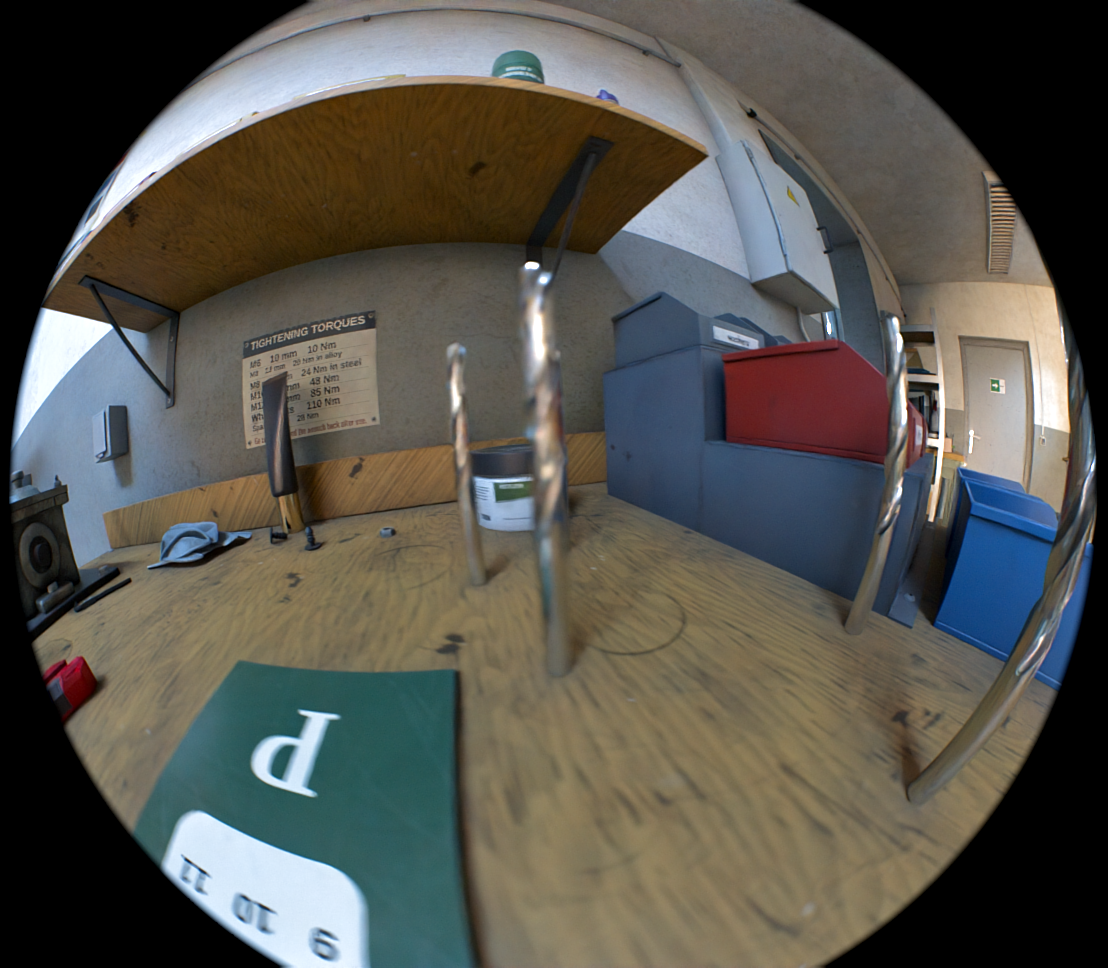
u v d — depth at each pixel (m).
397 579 0.171
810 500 0.126
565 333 0.392
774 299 0.531
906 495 0.073
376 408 0.329
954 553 0.060
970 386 0.891
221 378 0.233
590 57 0.226
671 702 0.079
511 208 0.254
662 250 0.413
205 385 0.222
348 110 0.064
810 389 0.124
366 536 0.248
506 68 0.102
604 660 0.103
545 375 0.078
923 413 1.425
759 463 0.158
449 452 0.346
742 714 0.067
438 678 0.090
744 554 0.173
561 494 0.084
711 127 0.366
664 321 0.228
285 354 0.267
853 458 0.106
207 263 0.129
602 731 0.072
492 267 0.339
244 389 0.252
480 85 0.078
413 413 0.349
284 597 0.137
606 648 0.110
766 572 0.147
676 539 0.210
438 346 0.341
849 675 0.063
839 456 0.114
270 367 0.262
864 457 0.099
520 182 0.208
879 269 0.993
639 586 0.154
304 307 0.264
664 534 0.222
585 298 0.390
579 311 0.391
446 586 0.164
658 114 0.331
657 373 0.237
